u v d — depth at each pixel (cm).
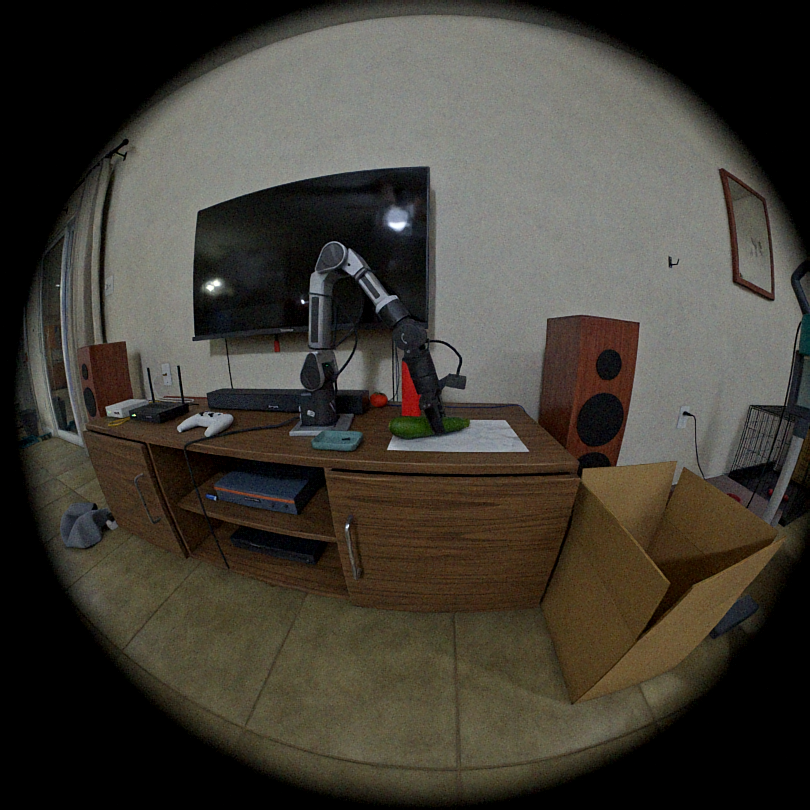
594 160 71.6
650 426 97.1
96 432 57.5
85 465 101.7
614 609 32.5
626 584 30.7
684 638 25.9
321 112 70.7
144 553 61.5
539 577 52.2
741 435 95.5
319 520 63.0
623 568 32.3
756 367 85.5
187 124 67.2
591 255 82.3
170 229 83.4
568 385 64.9
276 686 36.3
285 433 60.2
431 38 57.4
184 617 45.6
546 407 79.4
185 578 59.0
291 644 48.5
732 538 30.4
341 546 51.7
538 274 85.7
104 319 95.1
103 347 72.8
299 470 77.8
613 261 82.0
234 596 58.7
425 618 61.0
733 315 80.9
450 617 61.2
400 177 69.6
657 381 92.1
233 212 72.7
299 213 73.2
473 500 47.2
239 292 80.3
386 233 74.6
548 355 77.9
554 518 47.8
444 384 58.1
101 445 51.7
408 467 48.3
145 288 90.7
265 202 72.0
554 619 52.3
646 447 99.6
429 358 57.1
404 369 71.9
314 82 65.6
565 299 87.2
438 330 92.4
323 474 82.4
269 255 77.0
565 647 43.4
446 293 89.1
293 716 30.2
